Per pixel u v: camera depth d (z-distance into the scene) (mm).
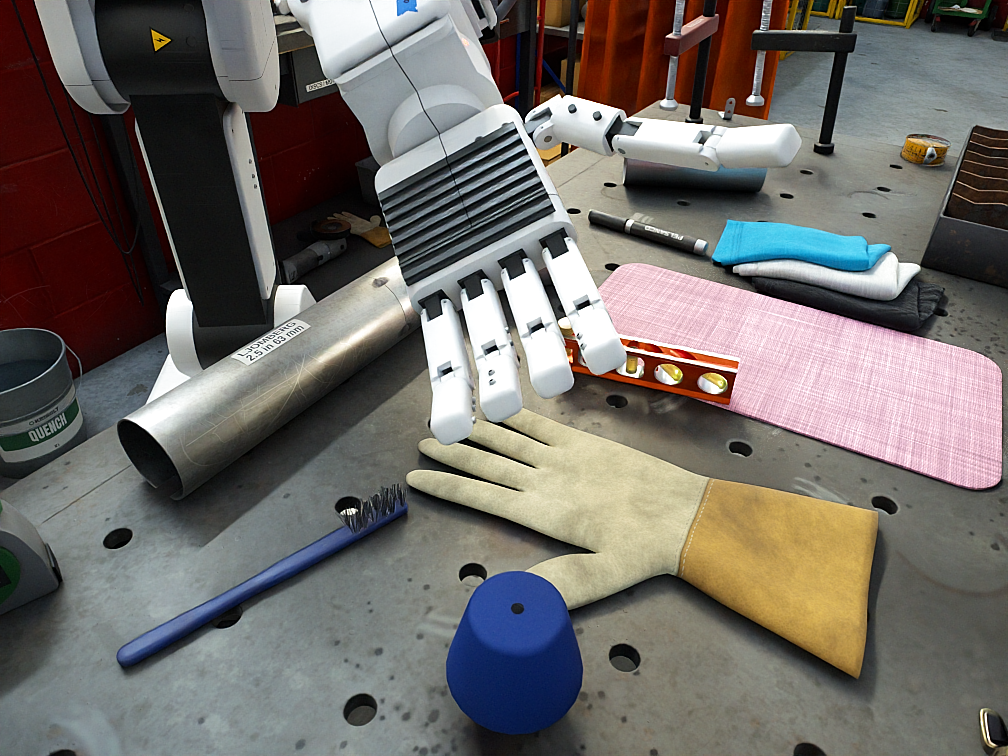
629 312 666
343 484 485
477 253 307
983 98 4523
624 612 409
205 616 393
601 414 550
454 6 373
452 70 337
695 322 654
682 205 889
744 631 401
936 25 6122
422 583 422
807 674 380
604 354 242
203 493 475
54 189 1776
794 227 788
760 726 357
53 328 1894
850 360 612
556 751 345
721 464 508
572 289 281
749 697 369
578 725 356
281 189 2397
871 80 4805
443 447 500
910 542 455
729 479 496
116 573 422
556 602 329
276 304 1057
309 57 1621
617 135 313
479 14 432
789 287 690
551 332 269
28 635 388
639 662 385
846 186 935
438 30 318
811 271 692
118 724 351
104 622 396
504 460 491
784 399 566
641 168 881
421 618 403
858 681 378
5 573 382
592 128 318
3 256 1727
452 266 309
